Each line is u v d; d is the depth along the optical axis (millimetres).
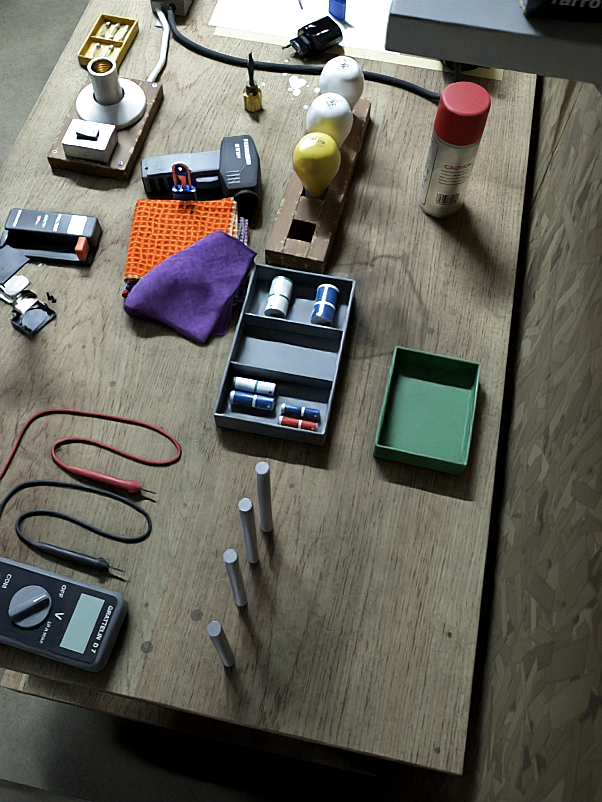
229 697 725
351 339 909
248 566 783
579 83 898
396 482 827
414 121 1076
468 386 878
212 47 1141
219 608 763
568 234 799
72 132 998
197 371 887
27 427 852
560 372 717
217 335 910
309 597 769
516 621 696
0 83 2378
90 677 732
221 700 724
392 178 1026
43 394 871
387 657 744
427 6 377
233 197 966
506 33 370
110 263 956
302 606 765
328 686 731
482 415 865
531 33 369
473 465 837
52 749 1518
